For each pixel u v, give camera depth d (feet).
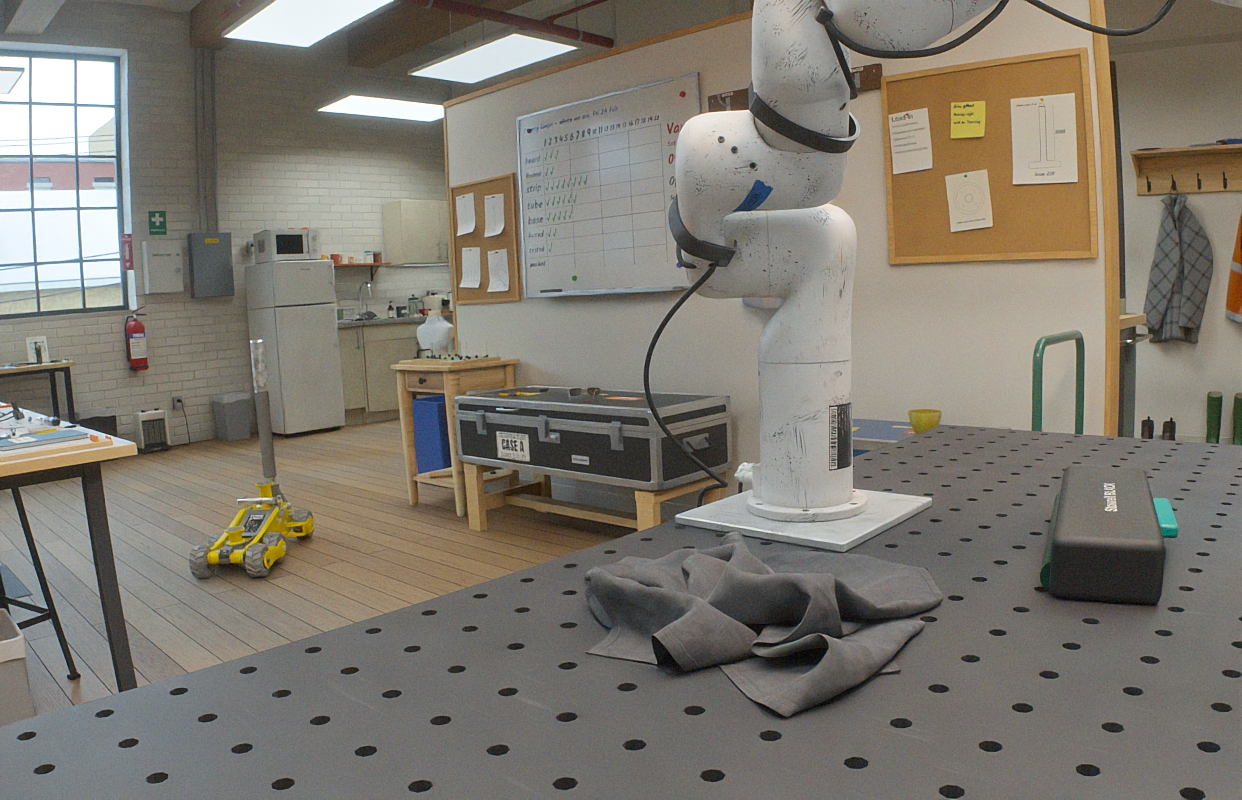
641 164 11.931
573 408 10.901
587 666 1.826
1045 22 8.087
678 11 21.863
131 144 20.863
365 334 24.596
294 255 22.795
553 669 1.817
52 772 1.338
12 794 1.252
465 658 1.888
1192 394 14.977
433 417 15.548
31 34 18.462
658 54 11.515
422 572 10.720
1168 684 1.496
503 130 13.803
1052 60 8.080
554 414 11.156
